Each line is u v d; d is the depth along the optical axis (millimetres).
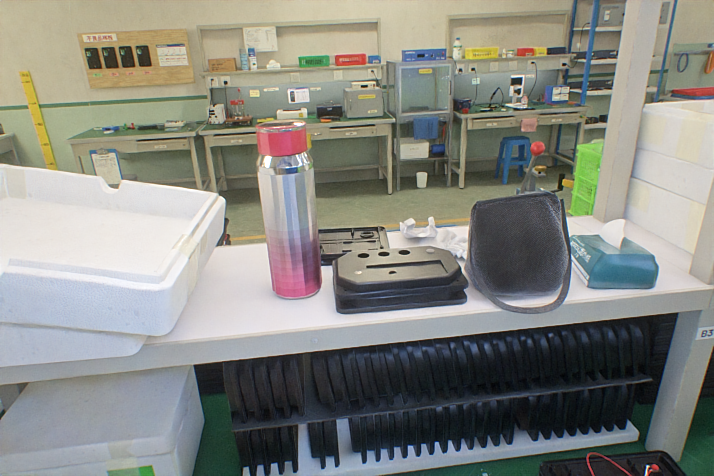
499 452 851
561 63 4882
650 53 821
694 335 736
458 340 782
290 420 775
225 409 1009
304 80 4654
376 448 819
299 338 639
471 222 706
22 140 4769
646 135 875
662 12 4661
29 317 491
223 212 768
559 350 790
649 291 691
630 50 821
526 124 4590
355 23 4727
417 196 4710
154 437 751
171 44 4588
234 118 4521
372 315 663
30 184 733
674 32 5141
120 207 756
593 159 2447
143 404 820
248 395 749
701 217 766
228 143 4385
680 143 799
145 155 4967
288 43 4723
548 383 830
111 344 588
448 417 815
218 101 4836
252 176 5117
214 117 4592
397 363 755
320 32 4720
